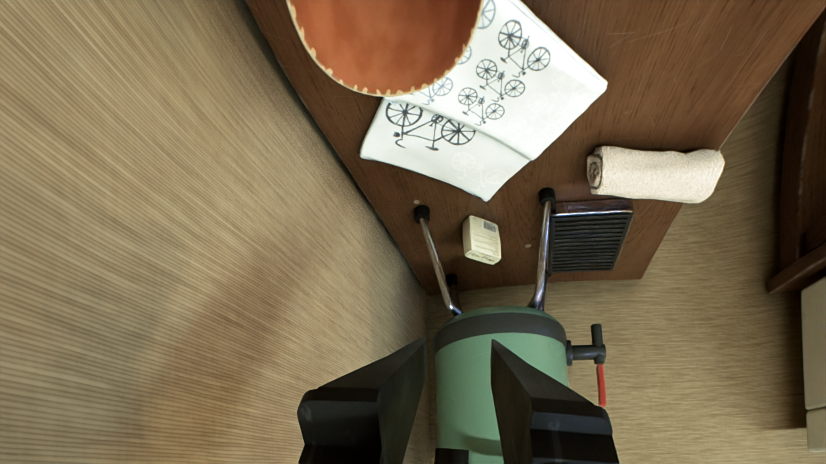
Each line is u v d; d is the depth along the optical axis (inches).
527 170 16.22
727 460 24.22
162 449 7.82
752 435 23.67
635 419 26.58
